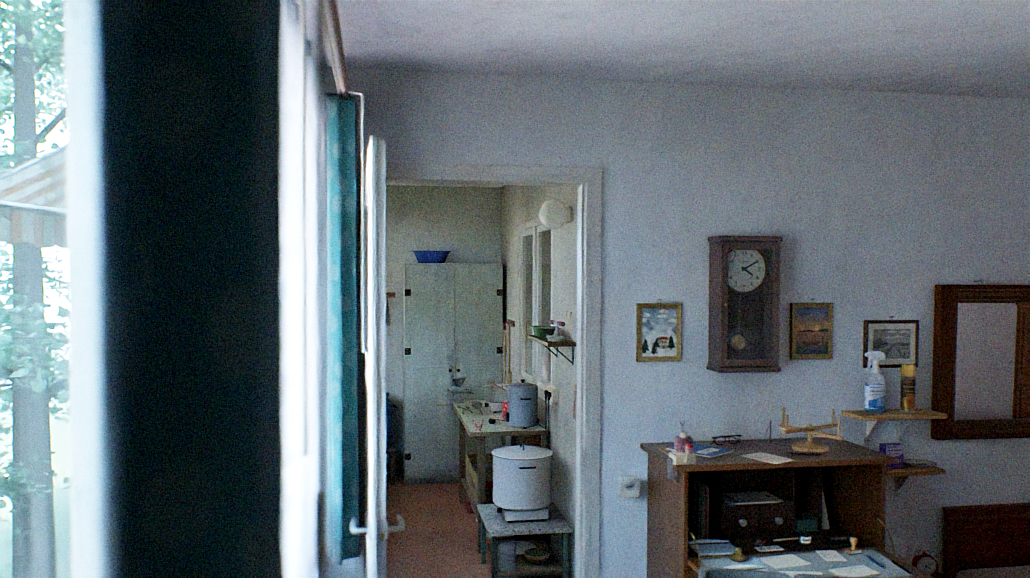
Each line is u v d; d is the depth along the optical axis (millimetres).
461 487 6287
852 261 3477
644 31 2631
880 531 3075
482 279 6872
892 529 3546
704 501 3179
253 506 517
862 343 3496
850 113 3455
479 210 7256
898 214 3507
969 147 3556
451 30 2627
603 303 3294
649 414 3341
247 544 516
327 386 3117
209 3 503
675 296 3346
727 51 2861
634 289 3315
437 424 6842
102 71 477
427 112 3152
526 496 4581
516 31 2635
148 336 500
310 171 2168
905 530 3557
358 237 3109
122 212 469
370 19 2517
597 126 3269
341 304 2785
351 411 2840
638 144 3300
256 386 517
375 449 2250
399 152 3138
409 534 5529
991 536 3574
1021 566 3539
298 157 2004
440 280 6812
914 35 2664
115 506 473
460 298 6838
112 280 473
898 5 2371
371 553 2288
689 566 2944
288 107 1722
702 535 3189
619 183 3291
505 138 3207
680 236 3342
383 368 2262
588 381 3281
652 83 3303
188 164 503
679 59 2968
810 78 3246
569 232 4668
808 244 3440
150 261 499
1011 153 3592
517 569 4563
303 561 1922
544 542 5027
